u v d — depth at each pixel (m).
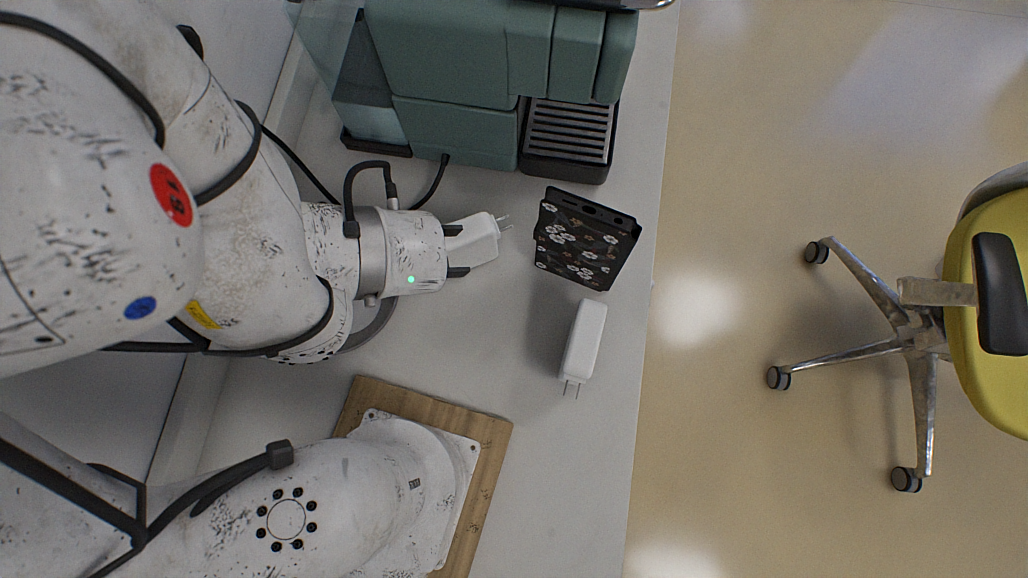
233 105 0.252
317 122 0.662
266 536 0.260
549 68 0.452
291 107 0.627
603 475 0.551
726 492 1.397
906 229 1.591
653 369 1.483
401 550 0.450
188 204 0.172
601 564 0.529
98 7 0.166
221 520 0.263
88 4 0.162
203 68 0.229
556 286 0.605
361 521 0.275
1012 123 1.685
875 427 1.440
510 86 0.479
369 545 0.286
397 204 0.447
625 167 0.645
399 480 0.348
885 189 1.626
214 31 0.504
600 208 0.447
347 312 0.378
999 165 1.647
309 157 0.649
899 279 1.055
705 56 1.755
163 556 0.257
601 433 0.562
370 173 0.643
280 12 0.608
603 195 0.635
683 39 1.773
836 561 1.353
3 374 0.157
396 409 0.555
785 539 1.367
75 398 0.413
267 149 0.283
